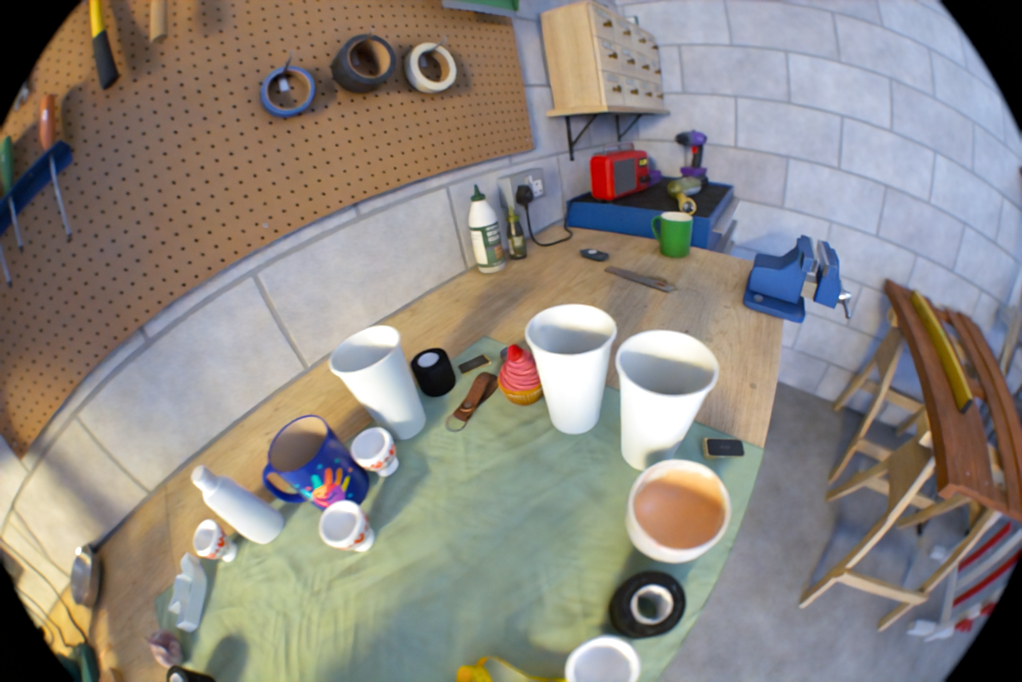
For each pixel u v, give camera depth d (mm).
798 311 457
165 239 294
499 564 266
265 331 490
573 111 773
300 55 329
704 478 244
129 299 268
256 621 204
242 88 290
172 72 185
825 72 529
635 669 139
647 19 845
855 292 900
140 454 320
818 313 1082
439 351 467
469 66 568
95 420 241
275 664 167
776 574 718
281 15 261
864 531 656
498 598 239
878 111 452
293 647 189
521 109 725
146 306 294
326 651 191
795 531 809
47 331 140
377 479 362
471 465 364
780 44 583
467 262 809
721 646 597
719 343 456
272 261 464
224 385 448
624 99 793
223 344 433
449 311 663
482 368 501
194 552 263
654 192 1022
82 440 214
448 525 306
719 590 756
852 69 431
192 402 402
